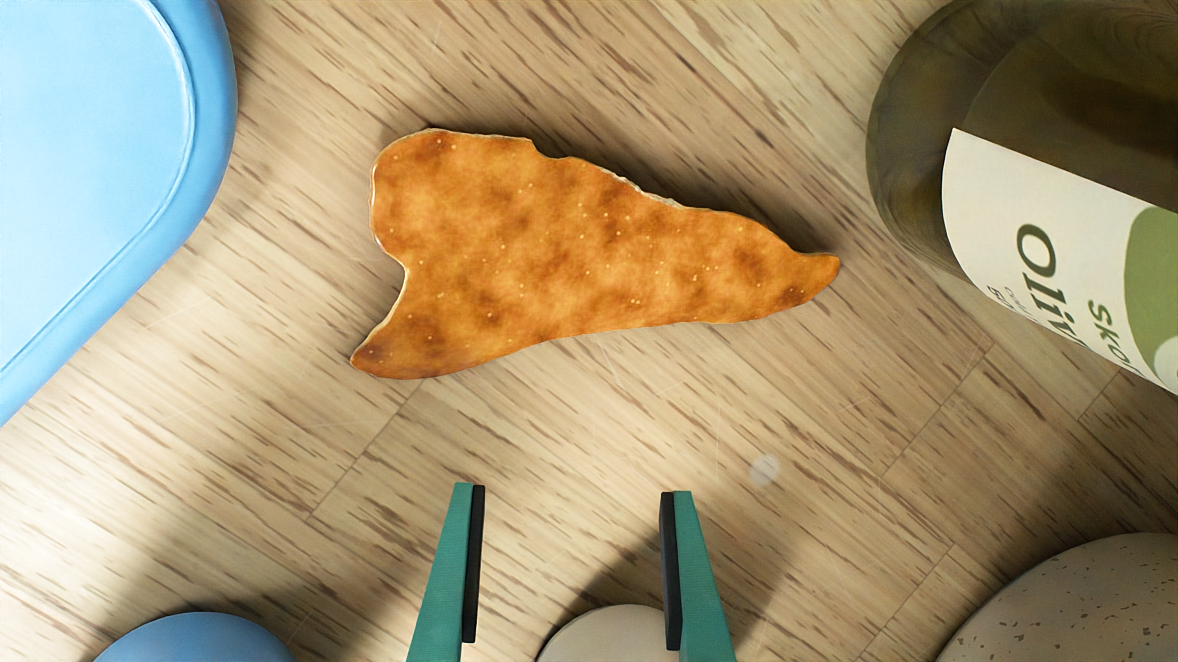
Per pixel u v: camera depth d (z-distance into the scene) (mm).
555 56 359
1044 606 434
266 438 362
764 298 385
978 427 432
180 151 311
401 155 342
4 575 350
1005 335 425
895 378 417
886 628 441
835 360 409
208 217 342
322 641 382
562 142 365
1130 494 458
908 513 432
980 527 442
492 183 349
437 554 274
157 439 353
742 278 380
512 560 394
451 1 347
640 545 405
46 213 306
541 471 389
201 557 365
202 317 348
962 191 354
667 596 270
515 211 354
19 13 293
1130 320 316
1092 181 319
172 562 363
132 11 300
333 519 374
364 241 356
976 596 449
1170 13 413
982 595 450
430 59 349
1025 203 336
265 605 374
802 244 395
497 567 393
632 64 366
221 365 353
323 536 374
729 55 373
